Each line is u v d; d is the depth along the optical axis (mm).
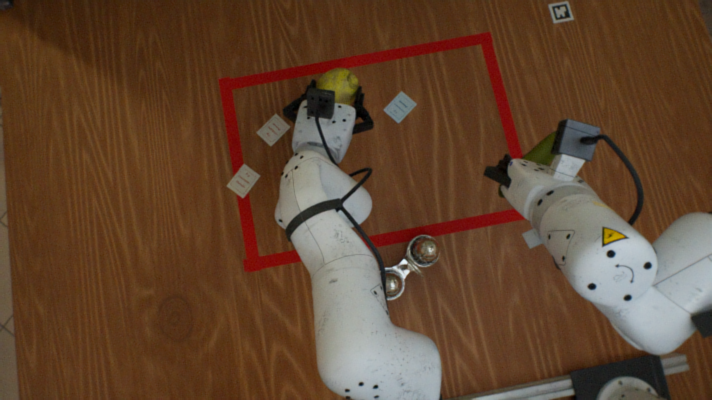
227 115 976
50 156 964
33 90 989
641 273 379
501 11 1012
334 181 619
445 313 905
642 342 407
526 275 916
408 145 962
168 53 1001
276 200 945
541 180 522
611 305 397
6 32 1013
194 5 1020
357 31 1006
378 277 526
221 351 896
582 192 469
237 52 1000
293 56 997
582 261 386
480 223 934
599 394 838
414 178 951
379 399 451
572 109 973
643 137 962
